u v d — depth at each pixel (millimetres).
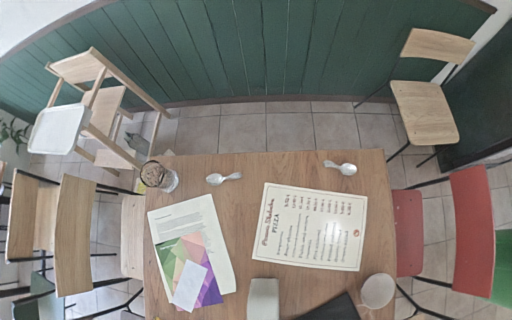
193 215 555
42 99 1195
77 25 688
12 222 555
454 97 1013
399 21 725
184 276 503
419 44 728
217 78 1230
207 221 547
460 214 552
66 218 572
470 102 878
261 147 1398
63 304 729
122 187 1391
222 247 523
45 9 549
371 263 478
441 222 1127
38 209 911
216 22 823
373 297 436
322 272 485
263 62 1097
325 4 713
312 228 522
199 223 547
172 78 1202
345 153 575
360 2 676
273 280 454
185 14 763
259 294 365
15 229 566
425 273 1039
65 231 558
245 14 786
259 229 532
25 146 1519
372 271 471
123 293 1152
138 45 902
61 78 824
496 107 688
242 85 1309
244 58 1065
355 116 1417
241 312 468
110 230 1297
